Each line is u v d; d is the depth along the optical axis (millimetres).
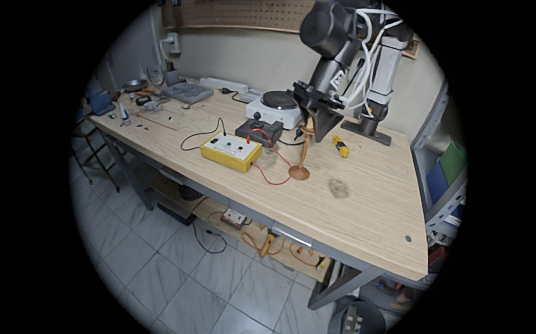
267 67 821
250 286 1033
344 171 495
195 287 1000
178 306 911
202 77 1032
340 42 240
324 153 553
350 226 366
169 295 948
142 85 875
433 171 506
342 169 501
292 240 456
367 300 870
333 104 345
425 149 677
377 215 389
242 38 785
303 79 780
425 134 663
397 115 681
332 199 418
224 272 1083
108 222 1245
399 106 657
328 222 372
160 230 1254
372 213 393
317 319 910
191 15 786
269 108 630
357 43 266
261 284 1045
